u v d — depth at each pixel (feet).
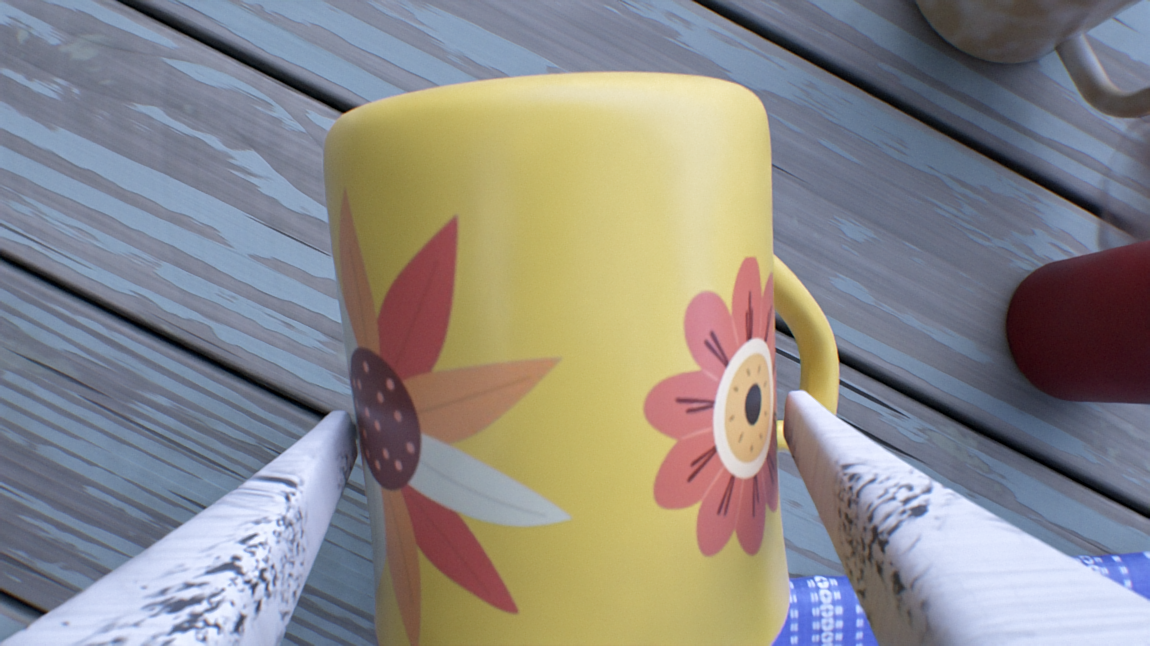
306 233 0.815
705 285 0.359
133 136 0.806
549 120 0.323
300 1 0.835
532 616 0.364
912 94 0.895
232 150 0.814
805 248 0.867
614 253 0.336
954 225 0.887
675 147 0.340
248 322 0.802
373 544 0.443
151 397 0.786
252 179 0.814
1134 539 0.877
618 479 0.354
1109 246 0.902
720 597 0.387
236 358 0.797
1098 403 0.886
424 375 0.359
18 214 0.788
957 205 0.889
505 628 0.368
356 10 0.840
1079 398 0.832
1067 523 0.871
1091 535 0.872
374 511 0.422
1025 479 0.870
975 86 0.904
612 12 0.868
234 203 0.810
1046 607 0.252
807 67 0.885
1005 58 0.879
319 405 0.805
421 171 0.337
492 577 0.366
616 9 0.869
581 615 0.363
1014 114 0.906
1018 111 0.907
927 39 0.903
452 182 0.332
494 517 0.359
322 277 0.813
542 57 0.856
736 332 0.378
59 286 0.816
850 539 0.336
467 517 0.365
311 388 0.802
